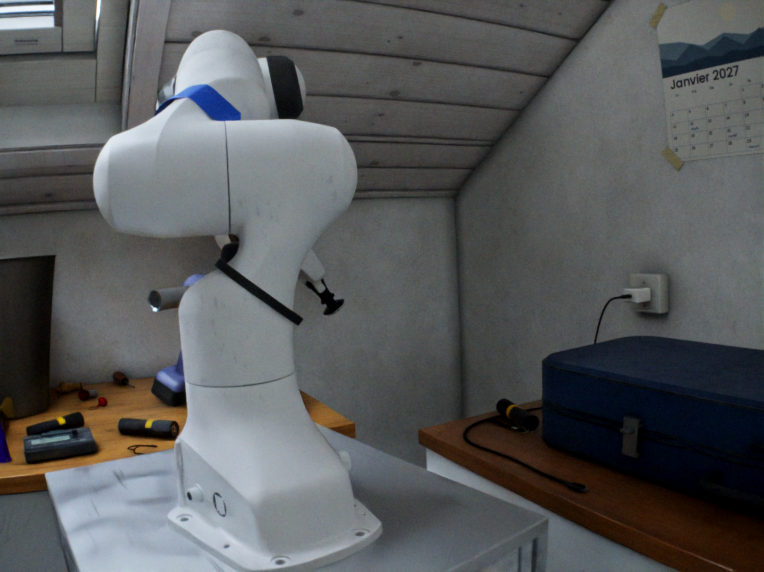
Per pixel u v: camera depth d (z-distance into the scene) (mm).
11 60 914
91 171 1160
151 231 527
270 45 1013
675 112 1017
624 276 1176
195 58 647
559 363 802
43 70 958
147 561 465
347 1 965
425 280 1674
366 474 660
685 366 716
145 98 1018
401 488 616
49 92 1010
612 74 1142
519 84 1307
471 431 922
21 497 714
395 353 1642
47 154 1056
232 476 488
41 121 1033
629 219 1151
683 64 983
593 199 1234
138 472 675
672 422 632
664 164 1058
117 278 1299
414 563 461
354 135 1327
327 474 506
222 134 520
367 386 1607
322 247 1528
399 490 612
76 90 1032
